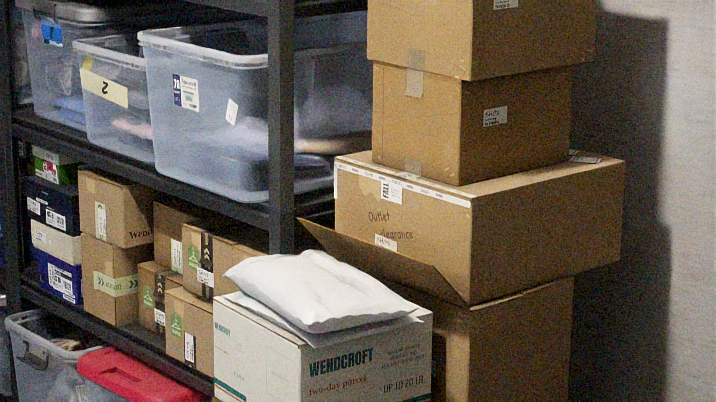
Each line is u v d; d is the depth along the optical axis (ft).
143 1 12.257
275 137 10.035
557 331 9.987
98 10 11.882
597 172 9.993
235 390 9.588
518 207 9.536
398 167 9.882
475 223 9.299
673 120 10.467
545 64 9.644
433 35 9.404
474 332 9.430
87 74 11.725
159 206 11.927
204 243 11.172
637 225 10.882
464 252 9.361
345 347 9.073
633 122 10.746
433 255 9.592
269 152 10.116
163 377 11.771
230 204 10.612
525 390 9.897
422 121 9.623
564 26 9.684
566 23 9.690
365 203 10.030
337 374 9.085
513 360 9.747
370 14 9.840
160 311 11.921
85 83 11.781
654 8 10.428
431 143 9.594
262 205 10.305
